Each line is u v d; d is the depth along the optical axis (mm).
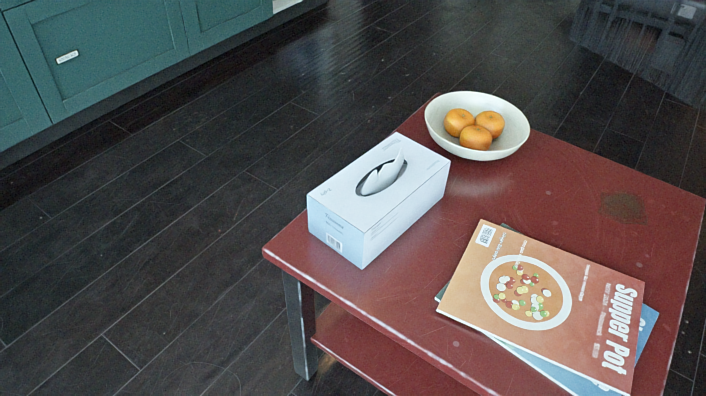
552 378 615
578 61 2219
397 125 1788
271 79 1997
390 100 1909
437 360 639
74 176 1529
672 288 731
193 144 1667
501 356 642
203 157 1618
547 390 608
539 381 617
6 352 1081
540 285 714
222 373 1073
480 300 692
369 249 723
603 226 824
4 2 1279
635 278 743
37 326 1135
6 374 1042
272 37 2278
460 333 666
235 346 1123
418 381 903
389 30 2373
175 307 1193
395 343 960
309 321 916
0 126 1424
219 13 1955
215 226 1394
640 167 1661
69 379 1044
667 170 1654
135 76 1747
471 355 642
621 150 1728
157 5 1701
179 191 1495
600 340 649
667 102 1989
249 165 1596
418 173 779
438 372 917
